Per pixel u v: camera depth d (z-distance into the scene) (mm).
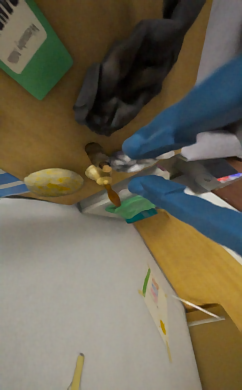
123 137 227
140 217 794
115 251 496
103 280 331
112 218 744
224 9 350
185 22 89
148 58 117
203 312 633
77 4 93
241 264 706
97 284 305
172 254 865
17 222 244
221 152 723
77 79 132
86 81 120
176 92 183
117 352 234
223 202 1708
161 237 950
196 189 1953
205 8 117
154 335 351
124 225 855
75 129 182
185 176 2148
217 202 1738
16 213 256
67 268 267
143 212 819
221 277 710
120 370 217
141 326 332
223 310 600
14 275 186
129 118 148
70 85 134
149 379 250
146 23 93
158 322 407
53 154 209
